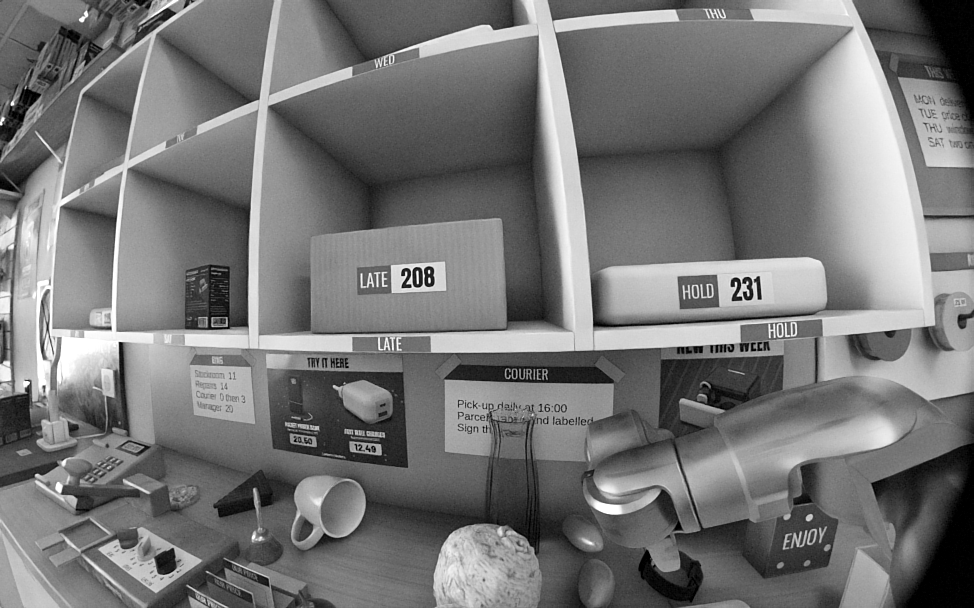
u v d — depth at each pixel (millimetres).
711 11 192
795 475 118
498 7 453
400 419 537
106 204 532
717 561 299
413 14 470
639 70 268
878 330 148
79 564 297
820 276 189
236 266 631
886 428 86
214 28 449
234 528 443
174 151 388
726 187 397
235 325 621
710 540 338
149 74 430
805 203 254
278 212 342
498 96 327
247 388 642
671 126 360
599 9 437
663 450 173
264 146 320
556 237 287
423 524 476
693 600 255
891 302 162
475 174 520
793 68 217
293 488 586
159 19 571
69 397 928
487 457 490
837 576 205
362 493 480
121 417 797
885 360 267
